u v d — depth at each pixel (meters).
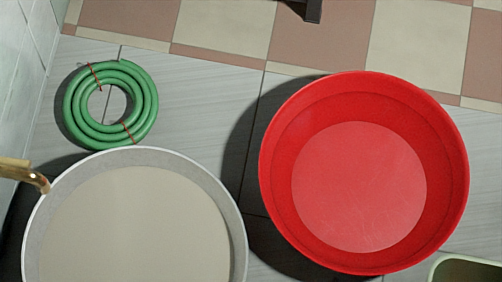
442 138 2.529
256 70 2.678
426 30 2.712
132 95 2.635
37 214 2.439
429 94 2.655
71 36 2.710
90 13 2.731
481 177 2.585
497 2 2.737
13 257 2.525
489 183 2.580
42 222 2.457
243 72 2.676
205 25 2.719
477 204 2.563
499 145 2.611
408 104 2.559
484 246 2.530
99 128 2.594
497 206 2.561
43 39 2.557
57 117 2.639
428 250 2.411
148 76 2.639
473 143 2.613
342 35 2.708
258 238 2.538
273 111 2.642
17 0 2.292
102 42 2.705
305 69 2.678
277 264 2.517
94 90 2.662
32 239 2.432
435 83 2.665
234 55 2.692
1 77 2.276
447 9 2.731
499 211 2.557
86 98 2.626
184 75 2.675
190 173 2.494
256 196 2.572
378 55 2.690
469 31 2.713
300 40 2.704
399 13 2.728
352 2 2.738
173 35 2.711
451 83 2.665
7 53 2.288
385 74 2.530
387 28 2.714
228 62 2.685
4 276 2.510
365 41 2.703
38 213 2.441
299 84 2.665
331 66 2.681
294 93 2.514
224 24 2.719
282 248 2.530
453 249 2.528
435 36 2.707
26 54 2.437
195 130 2.627
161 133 2.625
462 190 2.454
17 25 2.324
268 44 2.701
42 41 2.551
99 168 2.502
